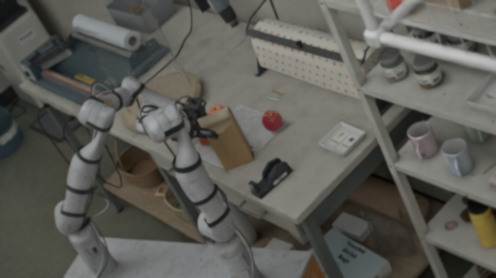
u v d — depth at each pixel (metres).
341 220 4.083
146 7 4.742
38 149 5.947
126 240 3.689
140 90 3.510
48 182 5.629
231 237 3.080
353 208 4.169
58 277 4.937
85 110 3.213
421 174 3.174
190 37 4.360
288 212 3.226
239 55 4.083
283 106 3.686
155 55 4.299
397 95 2.965
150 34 4.528
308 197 3.243
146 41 4.297
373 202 4.018
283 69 3.755
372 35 1.658
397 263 3.837
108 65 4.399
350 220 4.062
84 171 3.298
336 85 3.537
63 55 4.118
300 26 3.682
